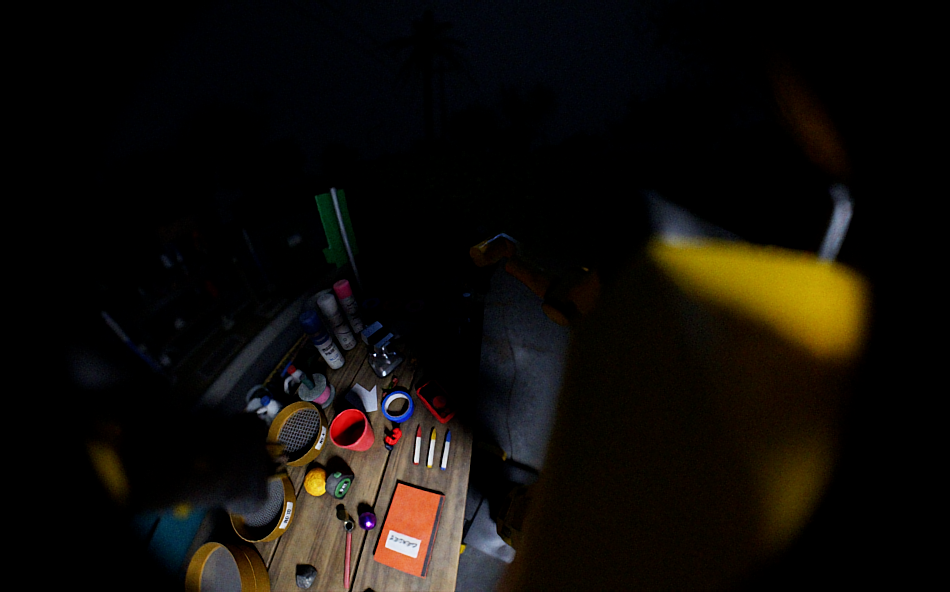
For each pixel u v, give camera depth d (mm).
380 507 318
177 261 1610
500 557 493
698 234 109
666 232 112
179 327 1490
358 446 388
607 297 85
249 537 157
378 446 446
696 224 111
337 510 292
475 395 587
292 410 476
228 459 86
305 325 513
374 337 593
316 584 140
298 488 311
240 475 92
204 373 1121
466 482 381
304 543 207
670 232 117
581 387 62
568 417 57
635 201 142
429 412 540
